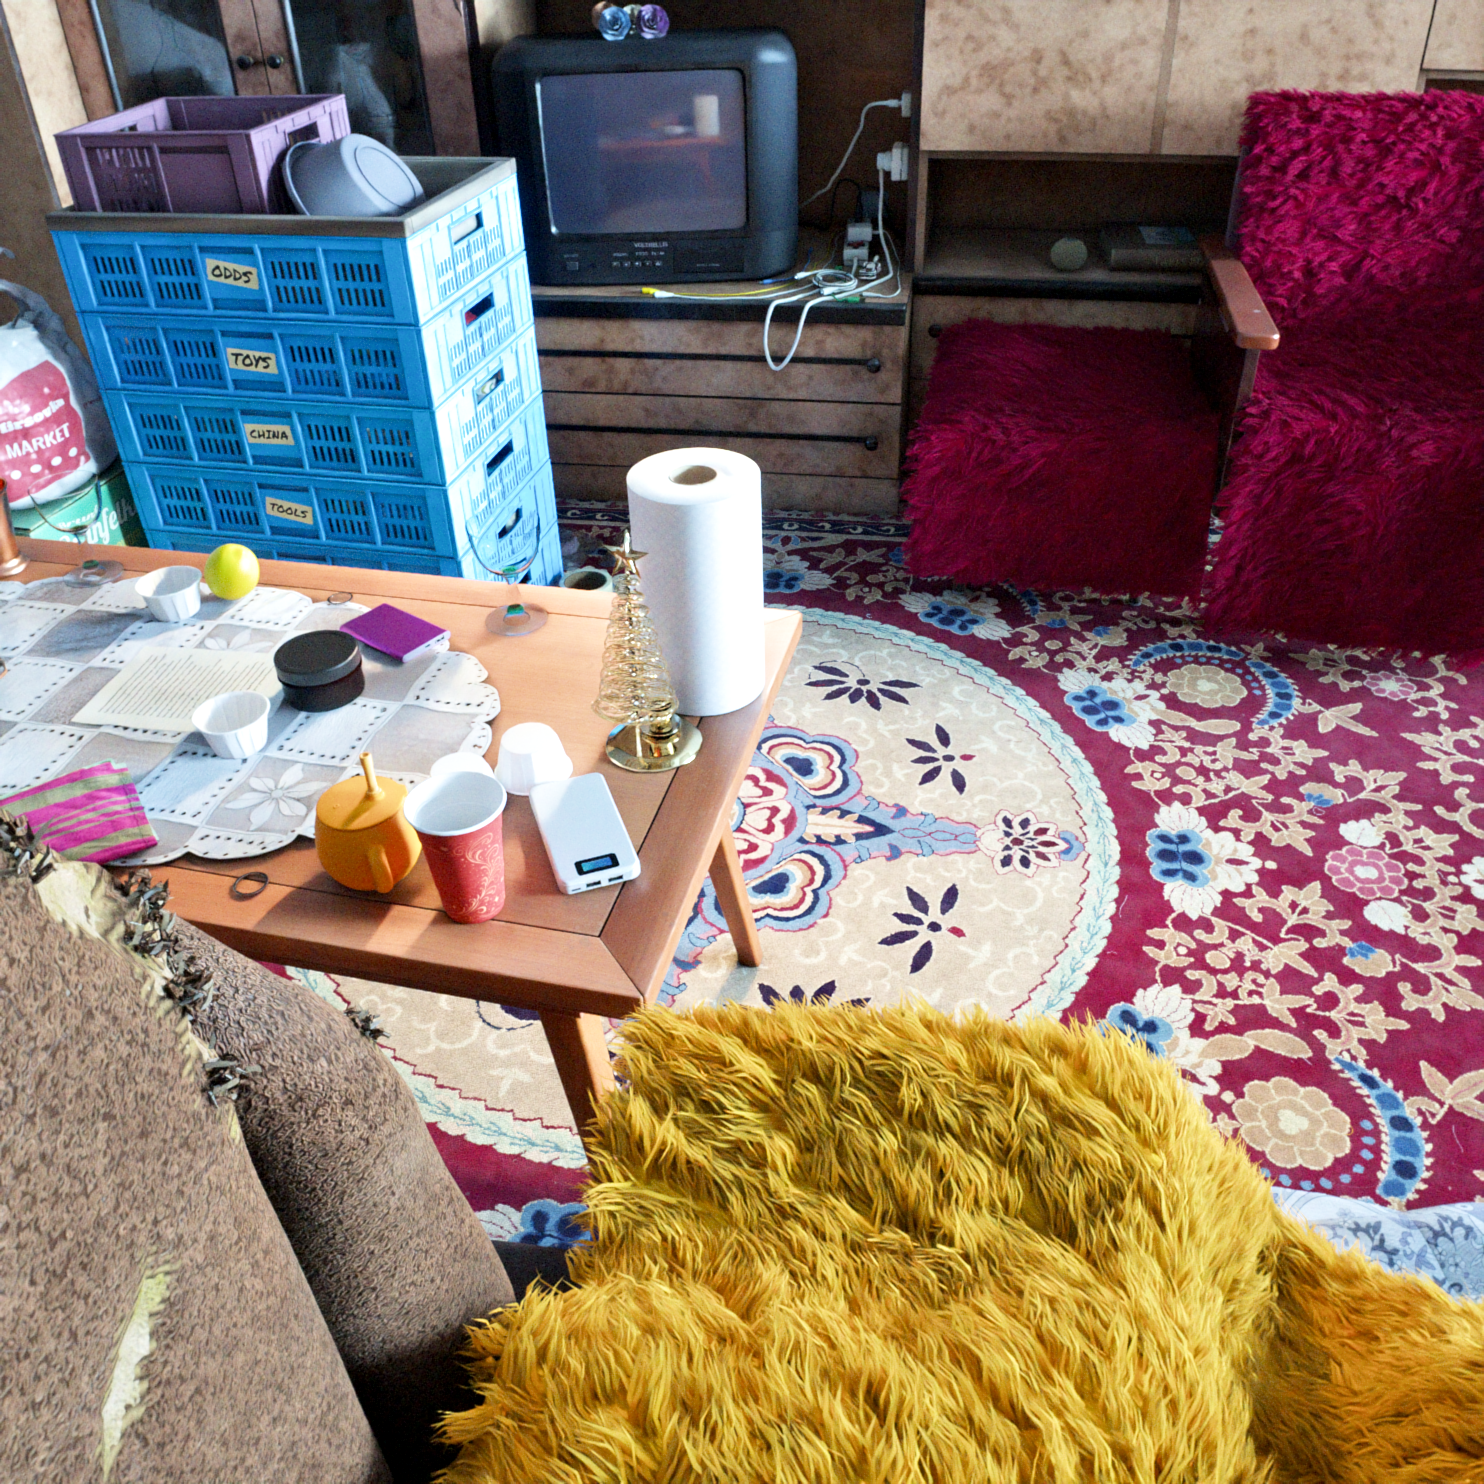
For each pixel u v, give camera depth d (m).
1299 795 1.947
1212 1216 0.731
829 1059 0.740
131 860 1.127
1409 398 2.059
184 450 2.106
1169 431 2.168
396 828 1.055
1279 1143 1.444
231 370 1.985
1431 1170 1.406
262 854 1.134
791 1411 0.470
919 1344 0.518
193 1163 0.338
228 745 1.229
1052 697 2.179
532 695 1.326
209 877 1.110
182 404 2.044
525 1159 1.460
